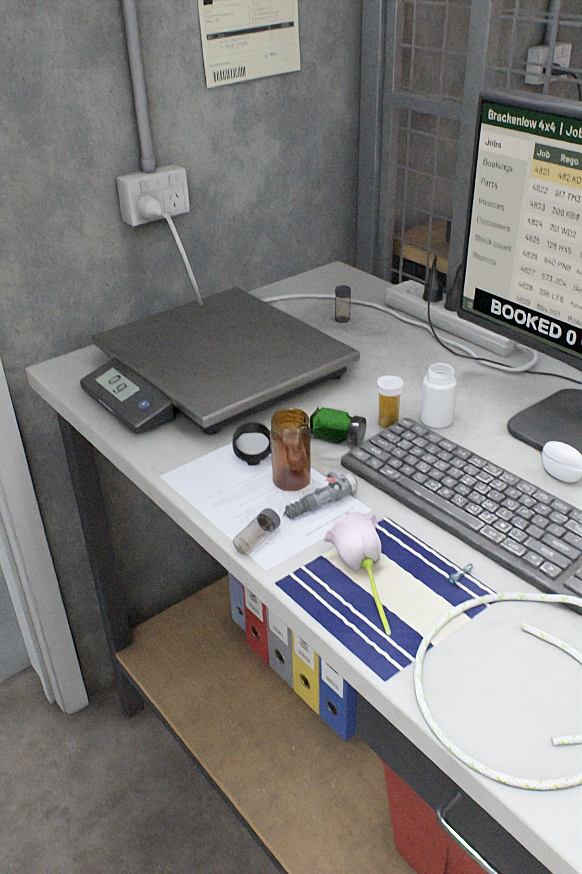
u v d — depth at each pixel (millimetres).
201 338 1308
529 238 1069
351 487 1021
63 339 1421
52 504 1559
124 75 1287
